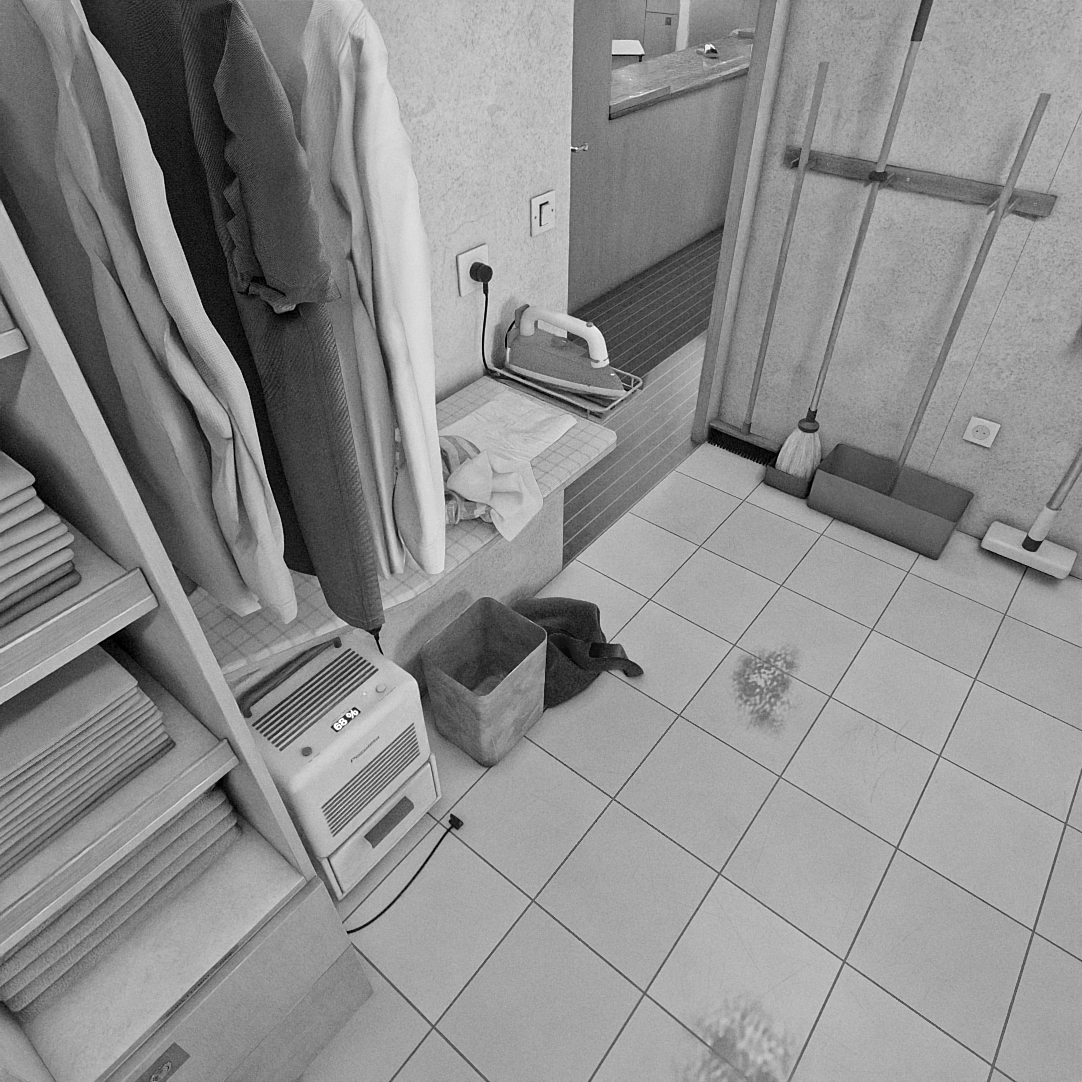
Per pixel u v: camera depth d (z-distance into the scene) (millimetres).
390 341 745
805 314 2509
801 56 2115
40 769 808
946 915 1638
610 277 3961
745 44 4623
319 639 1105
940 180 2048
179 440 671
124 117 468
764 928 1619
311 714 1436
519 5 1323
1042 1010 1502
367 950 1589
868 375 2484
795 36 2099
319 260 622
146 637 896
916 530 2442
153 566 693
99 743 849
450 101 1294
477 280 1498
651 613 2296
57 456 690
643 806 1828
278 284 627
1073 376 2110
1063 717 2013
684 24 6790
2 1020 936
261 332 707
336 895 1611
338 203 717
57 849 842
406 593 1150
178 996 1011
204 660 790
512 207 1528
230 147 571
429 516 899
